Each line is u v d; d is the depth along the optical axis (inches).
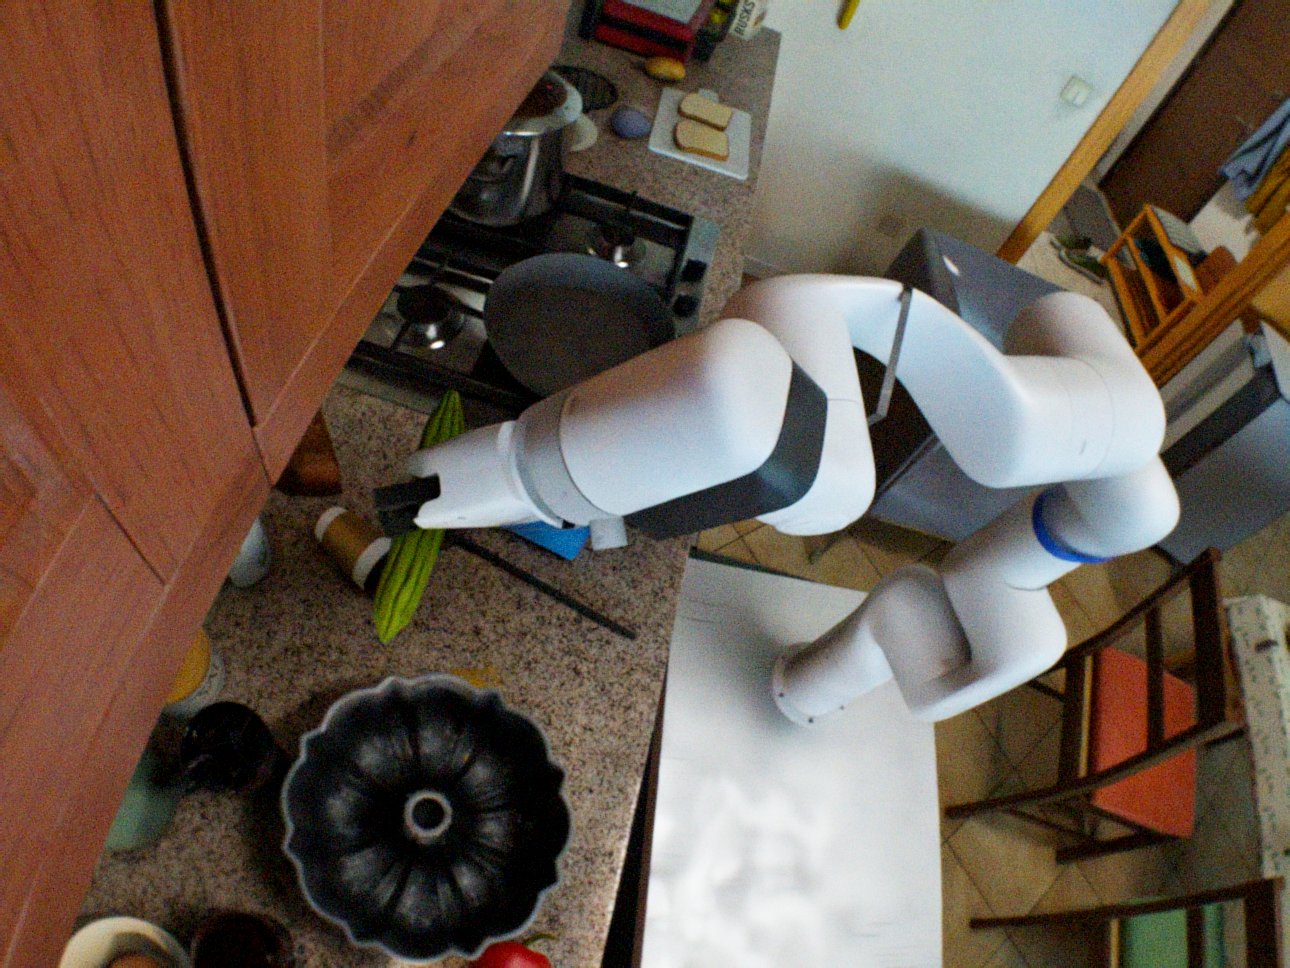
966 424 16.80
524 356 36.87
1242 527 83.04
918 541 85.63
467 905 24.15
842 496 14.05
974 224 89.14
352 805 25.35
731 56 67.82
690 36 59.48
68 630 5.73
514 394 36.19
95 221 4.64
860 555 82.26
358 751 26.21
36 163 3.79
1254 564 103.32
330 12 7.32
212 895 22.04
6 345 4.11
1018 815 60.81
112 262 5.04
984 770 70.87
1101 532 21.00
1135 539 20.26
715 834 33.38
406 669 28.99
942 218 89.79
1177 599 92.94
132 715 7.39
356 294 11.25
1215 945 46.12
